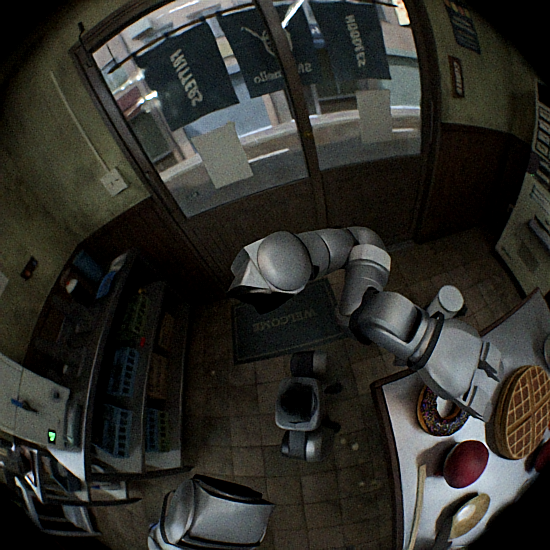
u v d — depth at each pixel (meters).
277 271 0.205
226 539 0.061
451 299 0.807
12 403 0.213
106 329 0.750
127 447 0.632
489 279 0.954
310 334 1.266
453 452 0.118
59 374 0.615
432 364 0.143
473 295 0.966
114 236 1.077
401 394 0.235
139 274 1.368
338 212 1.223
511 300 0.766
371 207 1.201
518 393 0.101
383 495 0.506
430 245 1.346
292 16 0.413
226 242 1.278
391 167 0.964
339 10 0.349
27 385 0.339
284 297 0.206
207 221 1.128
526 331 0.159
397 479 0.151
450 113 0.582
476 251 1.129
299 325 1.330
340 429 0.854
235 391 1.170
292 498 0.652
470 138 0.660
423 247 1.361
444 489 0.096
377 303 0.196
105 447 0.614
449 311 0.794
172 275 1.416
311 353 0.532
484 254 1.078
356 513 0.481
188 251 1.260
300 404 0.368
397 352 0.173
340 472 0.691
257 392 1.133
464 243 1.220
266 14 0.345
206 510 0.074
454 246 1.250
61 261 0.901
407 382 0.243
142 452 0.628
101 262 1.221
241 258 0.255
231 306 1.603
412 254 1.363
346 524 0.445
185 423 1.093
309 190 1.036
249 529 0.071
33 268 0.671
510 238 0.763
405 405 0.222
